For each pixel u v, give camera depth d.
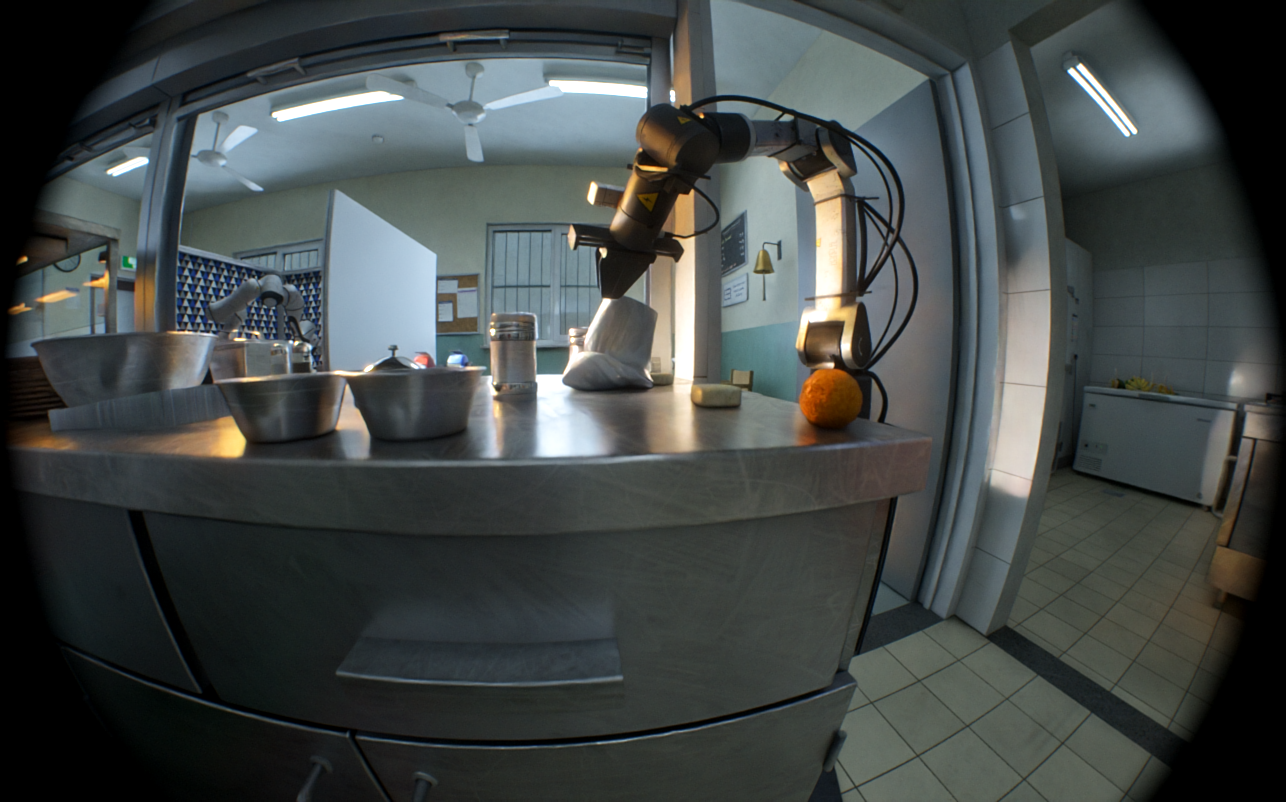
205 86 0.526
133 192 1.715
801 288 1.947
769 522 0.202
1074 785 0.348
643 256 0.434
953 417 1.145
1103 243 2.178
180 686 0.142
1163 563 0.904
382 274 1.795
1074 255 2.237
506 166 3.254
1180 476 1.361
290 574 0.155
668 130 0.300
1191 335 1.474
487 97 2.169
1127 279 2.004
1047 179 0.705
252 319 2.044
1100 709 0.484
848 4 0.698
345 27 0.554
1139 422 1.717
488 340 3.551
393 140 2.487
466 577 0.175
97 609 0.119
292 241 2.905
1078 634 0.765
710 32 0.635
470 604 0.177
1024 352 0.855
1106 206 2.055
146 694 0.132
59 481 0.097
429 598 0.173
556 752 0.200
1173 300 1.598
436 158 2.929
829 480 0.190
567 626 0.189
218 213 2.614
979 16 0.686
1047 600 0.983
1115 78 0.957
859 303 0.437
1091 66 0.985
